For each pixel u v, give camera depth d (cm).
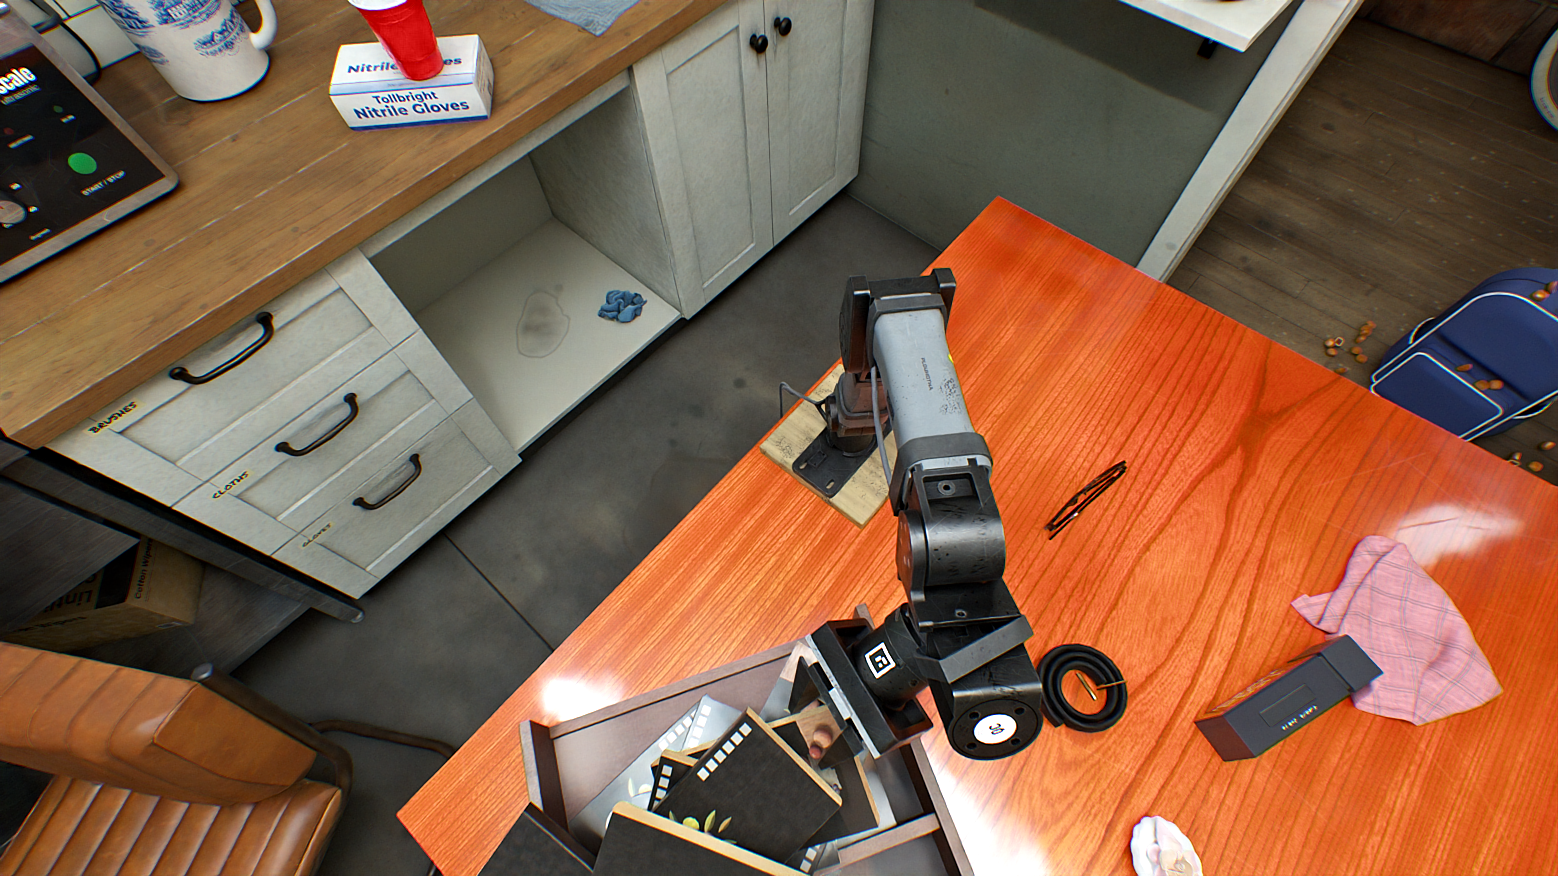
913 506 49.9
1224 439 105.5
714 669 81.8
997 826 83.0
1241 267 211.7
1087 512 100.7
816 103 181.0
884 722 52.0
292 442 122.7
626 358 187.5
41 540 102.1
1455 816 82.8
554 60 121.6
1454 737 86.6
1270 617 93.4
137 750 78.2
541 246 206.3
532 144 125.4
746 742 59.4
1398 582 93.4
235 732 88.2
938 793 69.5
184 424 107.8
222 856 102.8
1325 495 101.1
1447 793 83.9
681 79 141.3
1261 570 96.3
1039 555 97.9
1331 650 84.7
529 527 178.6
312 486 132.7
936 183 200.0
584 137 161.9
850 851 68.5
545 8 128.1
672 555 99.1
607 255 202.9
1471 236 214.8
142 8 104.4
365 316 119.6
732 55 148.1
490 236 199.3
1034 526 99.9
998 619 47.0
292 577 144.8
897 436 54.3
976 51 164.3
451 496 164.6
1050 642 92.5
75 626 137.8
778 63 159.4
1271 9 110.2
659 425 191.4
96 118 95.8
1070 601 94.9
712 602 95.9
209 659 145.6
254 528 127.6
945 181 197.2
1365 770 85.1
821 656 55.6
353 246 107.6
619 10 127.5
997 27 156.9
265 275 100.8
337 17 128.1
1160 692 89.4
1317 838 82.0
